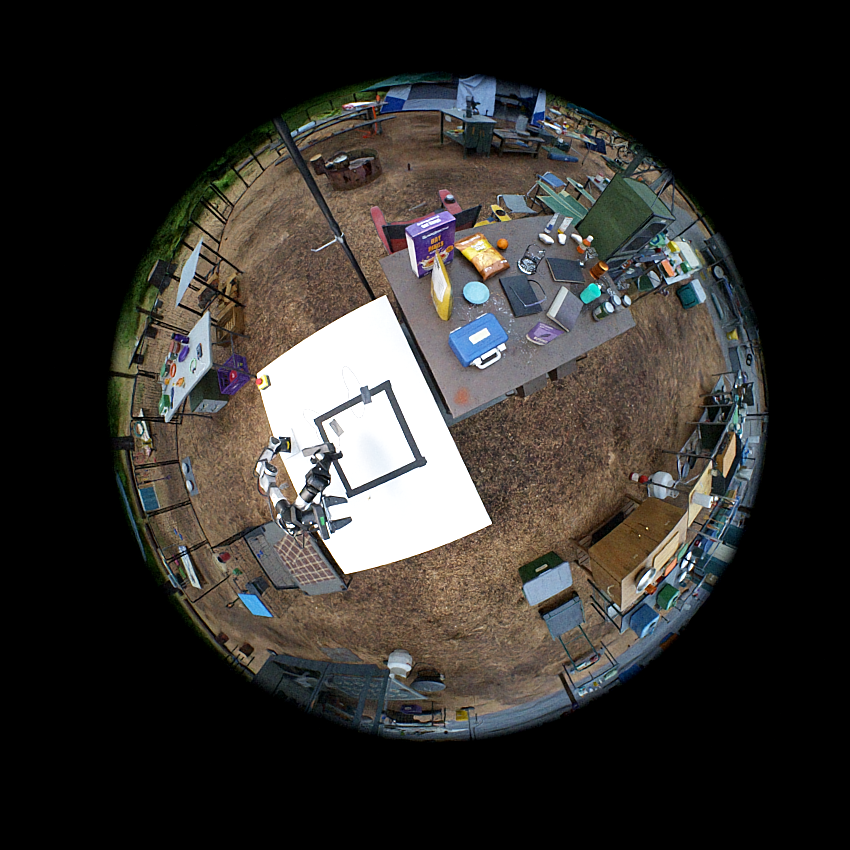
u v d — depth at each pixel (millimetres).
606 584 1174
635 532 1199
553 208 1614
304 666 1535
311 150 2087
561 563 1561
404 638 1802
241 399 1913
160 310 2002
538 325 798
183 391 1176
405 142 2074
